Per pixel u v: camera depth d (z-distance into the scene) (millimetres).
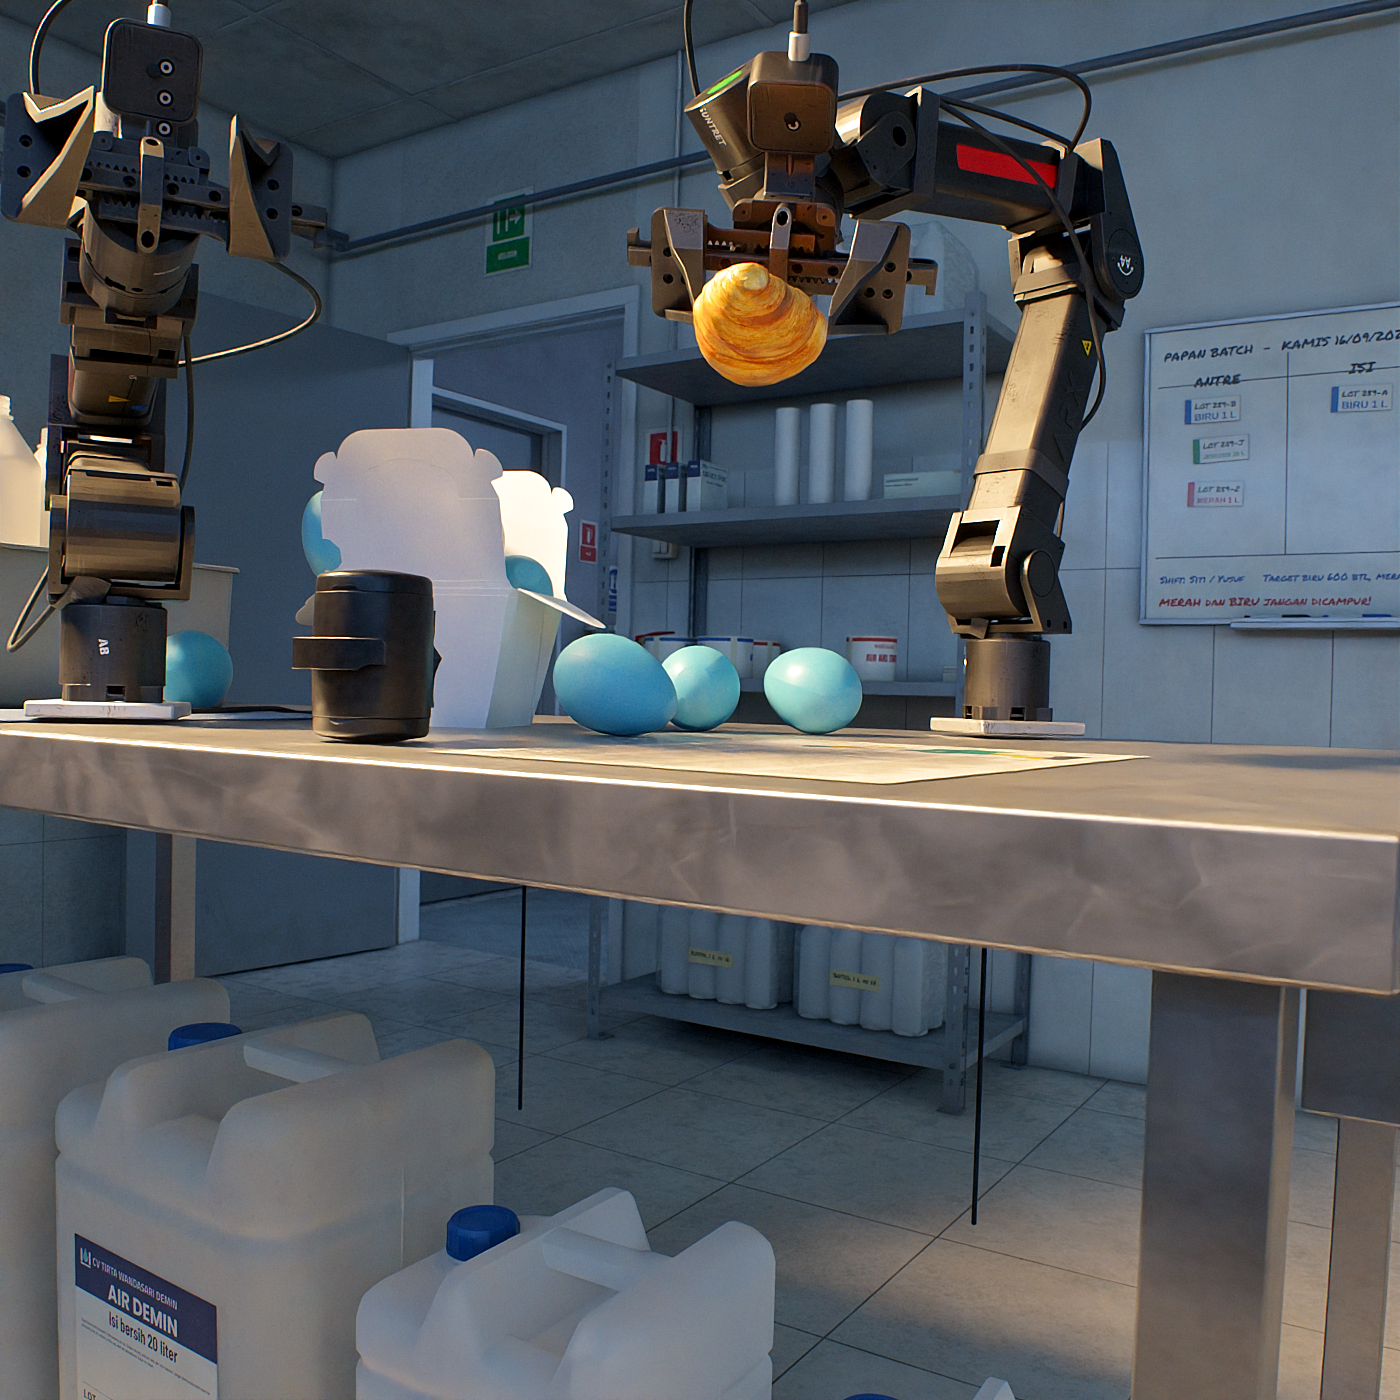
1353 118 2647
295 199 4281
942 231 3168
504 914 4891
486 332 4008
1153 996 346
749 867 381
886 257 662
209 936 3676
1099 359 923
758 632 3455
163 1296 875
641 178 3681
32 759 601
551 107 3871
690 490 3129
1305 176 2702
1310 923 296
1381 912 288
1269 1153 328
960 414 3141
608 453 3168
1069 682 2989
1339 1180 813
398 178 4236
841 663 855
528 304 3913
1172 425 2842
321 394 3927
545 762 474
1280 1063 328
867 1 3283
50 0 3320
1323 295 2684
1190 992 340
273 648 3822
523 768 436
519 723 902
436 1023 3279
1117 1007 2920
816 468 2955
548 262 3871
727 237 694
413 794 458
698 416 3545
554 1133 2489
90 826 3721
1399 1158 2412
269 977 3722
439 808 451
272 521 3807
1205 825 311
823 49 3354
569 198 3828
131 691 739
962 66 3138
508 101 3941
